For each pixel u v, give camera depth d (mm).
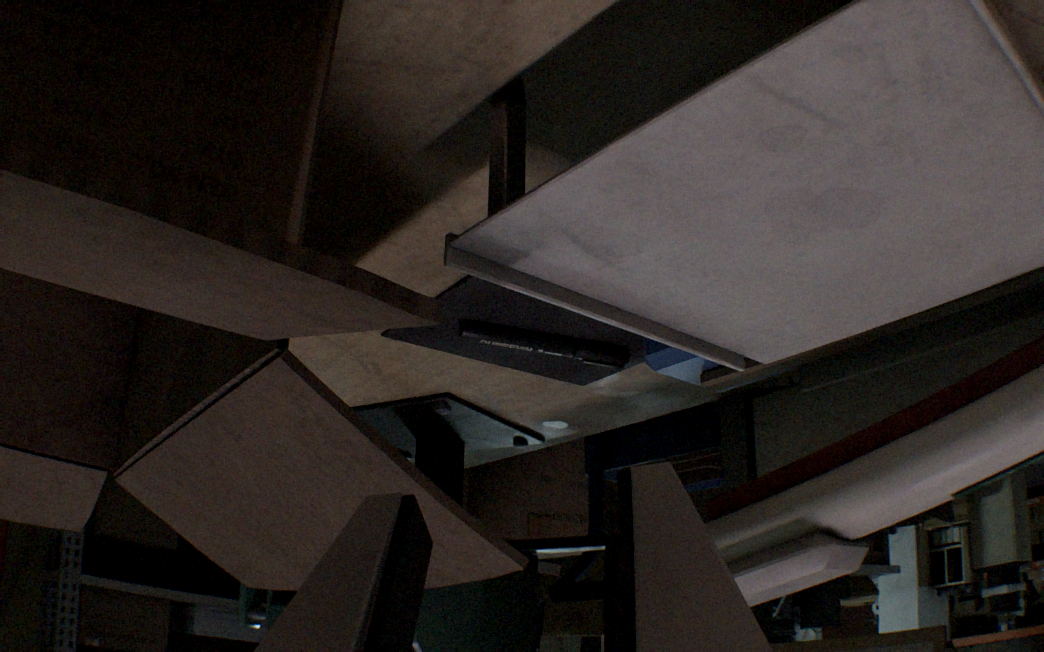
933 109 237
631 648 85
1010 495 5012
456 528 272
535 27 319
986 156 258
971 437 335
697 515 99
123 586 2501
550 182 297
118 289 195
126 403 474
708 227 321
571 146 398
